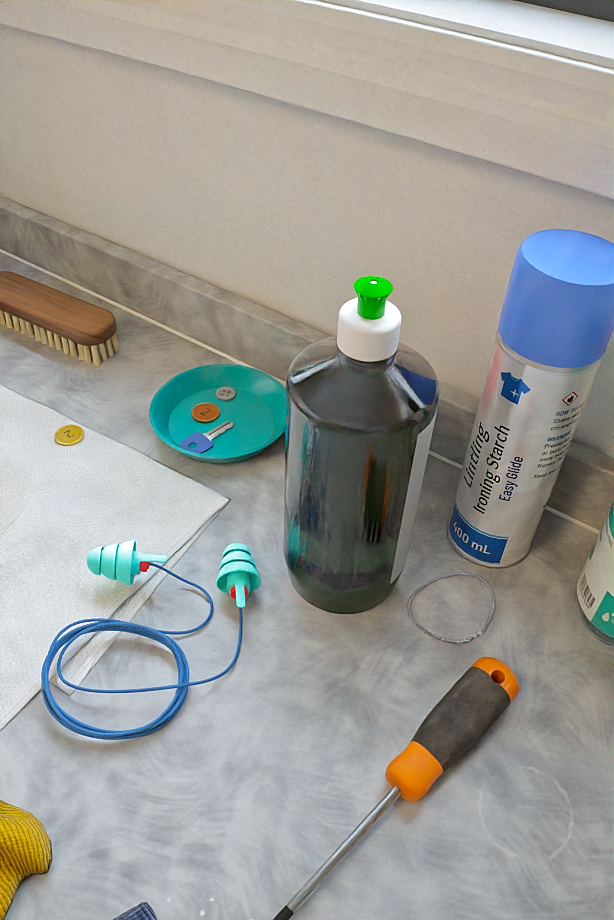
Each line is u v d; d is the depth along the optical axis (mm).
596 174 431
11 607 512
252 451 602
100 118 663
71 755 444
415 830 422
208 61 540
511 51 426
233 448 627
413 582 543
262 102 556
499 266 523
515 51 425
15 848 387
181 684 466
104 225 747
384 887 400
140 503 583
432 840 418
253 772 442
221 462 611
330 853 411
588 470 553
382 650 503
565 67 414
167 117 617
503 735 463
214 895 394
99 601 518
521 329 420
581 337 408
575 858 413
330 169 557
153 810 424
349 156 541
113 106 645
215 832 417
